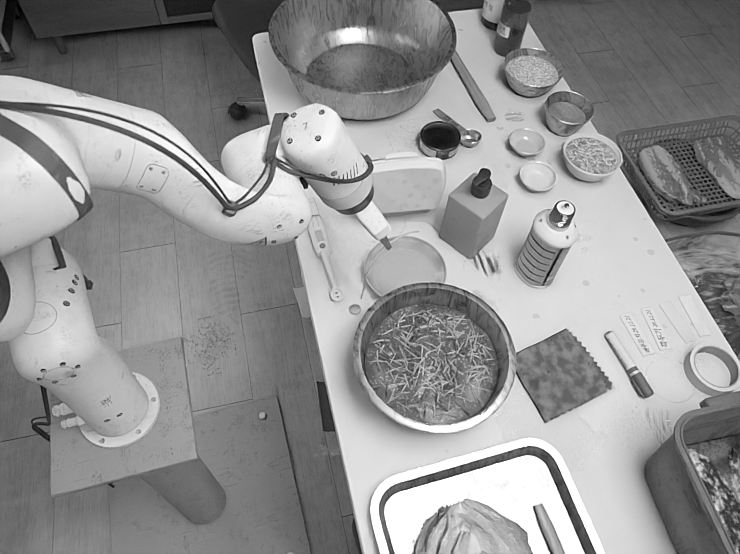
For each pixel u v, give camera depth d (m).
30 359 0.679
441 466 0.873
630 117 2.434
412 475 0.864
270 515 1.523
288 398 1.711
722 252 2.064
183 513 1.400
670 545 0.847
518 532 0.801
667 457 0.814
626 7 2.869
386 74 1.379
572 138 1.230
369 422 0.927
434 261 1.086
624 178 1.237
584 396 0.958
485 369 0.915
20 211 0.446
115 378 0.818
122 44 2.544
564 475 0.874
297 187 0.657
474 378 0.910
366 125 1.288
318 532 1.518
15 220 0.449
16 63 2.449
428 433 0.922
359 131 1.277
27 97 0.474
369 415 0.933
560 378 0.971
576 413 0.950
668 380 0.989
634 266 1.114
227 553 1.469
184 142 0.572
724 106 2.501
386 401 0.894
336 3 1.383
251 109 2.358
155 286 1.894
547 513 0.854
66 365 0.699
